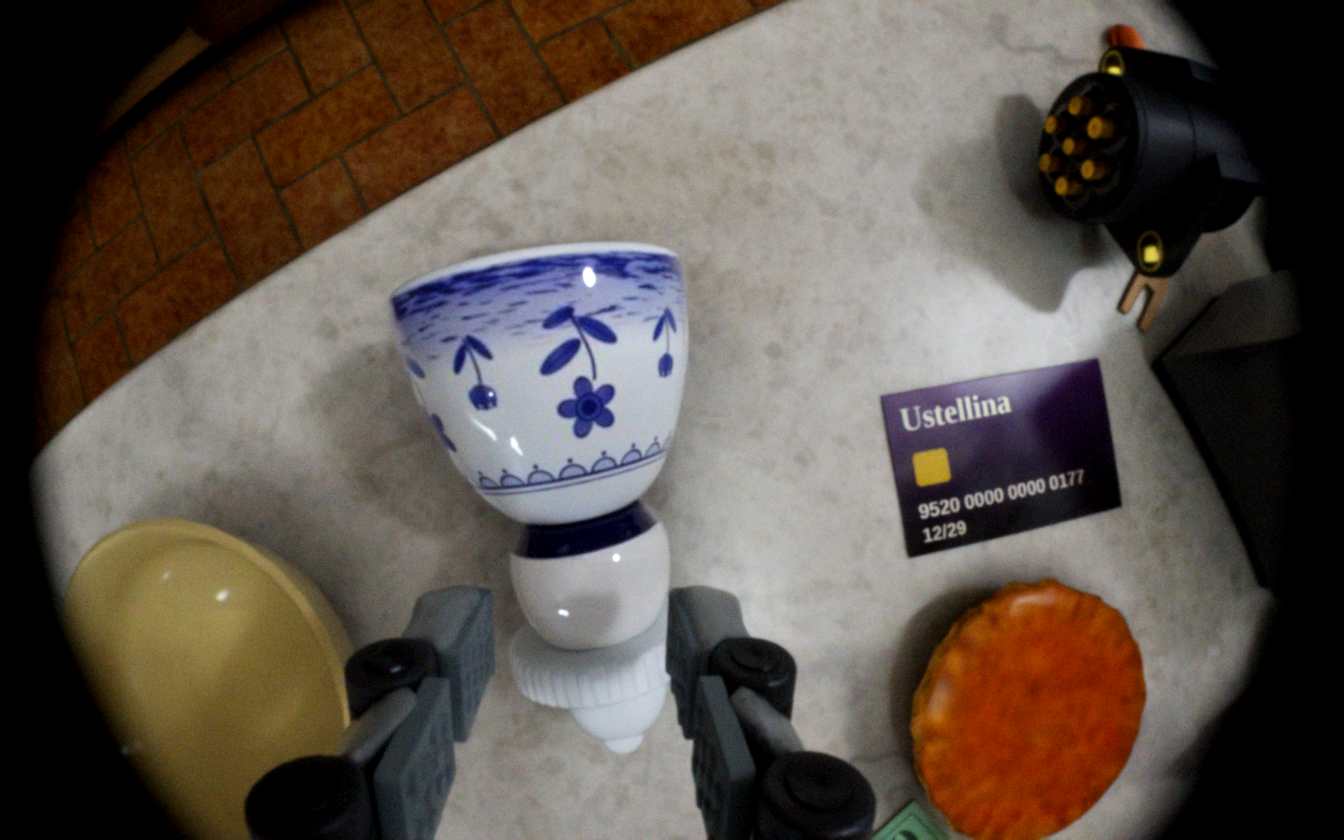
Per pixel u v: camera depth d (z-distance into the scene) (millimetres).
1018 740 164
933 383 187
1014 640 165
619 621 134
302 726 165
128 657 157
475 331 110
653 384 125
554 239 184
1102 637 168
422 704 70
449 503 178
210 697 166
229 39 1067
